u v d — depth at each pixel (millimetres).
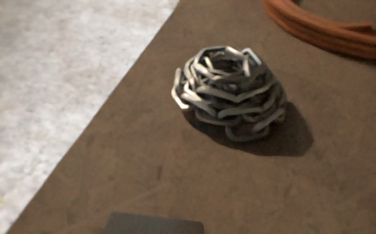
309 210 436
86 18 1114
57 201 424
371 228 426
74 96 897
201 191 443
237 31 667
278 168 473
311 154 491
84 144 479
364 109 553
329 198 448
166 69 586
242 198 441
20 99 880
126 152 475
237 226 417
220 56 538
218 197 440
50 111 861
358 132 522
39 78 931
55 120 844
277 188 453
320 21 646
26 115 848
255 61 521
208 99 510
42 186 435
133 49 1031
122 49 1028
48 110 862
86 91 911
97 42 1041
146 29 1097
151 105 532
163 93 550
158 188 443
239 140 491
